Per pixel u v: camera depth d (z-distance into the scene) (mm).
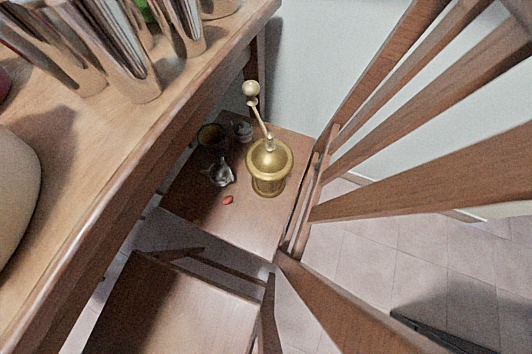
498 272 701
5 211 99
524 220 797
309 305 136
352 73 415
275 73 506
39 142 155
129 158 144
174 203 431
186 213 420
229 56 220
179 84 182
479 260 729
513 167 54
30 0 76
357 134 598
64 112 172
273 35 406
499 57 71
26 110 178
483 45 81
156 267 368
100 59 118
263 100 537
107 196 130
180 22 163
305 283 162
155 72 161
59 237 115
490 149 64
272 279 620
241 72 552
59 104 178
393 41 202
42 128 163
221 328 319
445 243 771
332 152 327
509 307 638
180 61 202
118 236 200
